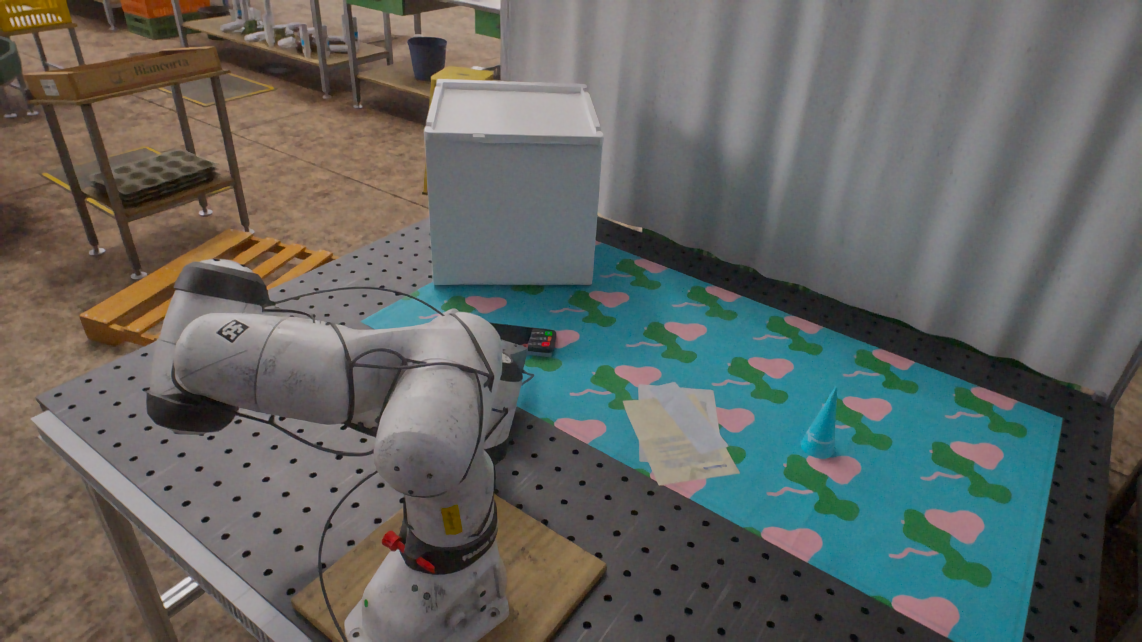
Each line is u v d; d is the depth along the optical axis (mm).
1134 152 1300
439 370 783
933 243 1571
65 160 3068
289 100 5291
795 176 1672
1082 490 1258
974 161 1451
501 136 1482
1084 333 1465
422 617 879
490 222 1597
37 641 1774
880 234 1622
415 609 881
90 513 2105
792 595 1041
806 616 1014
